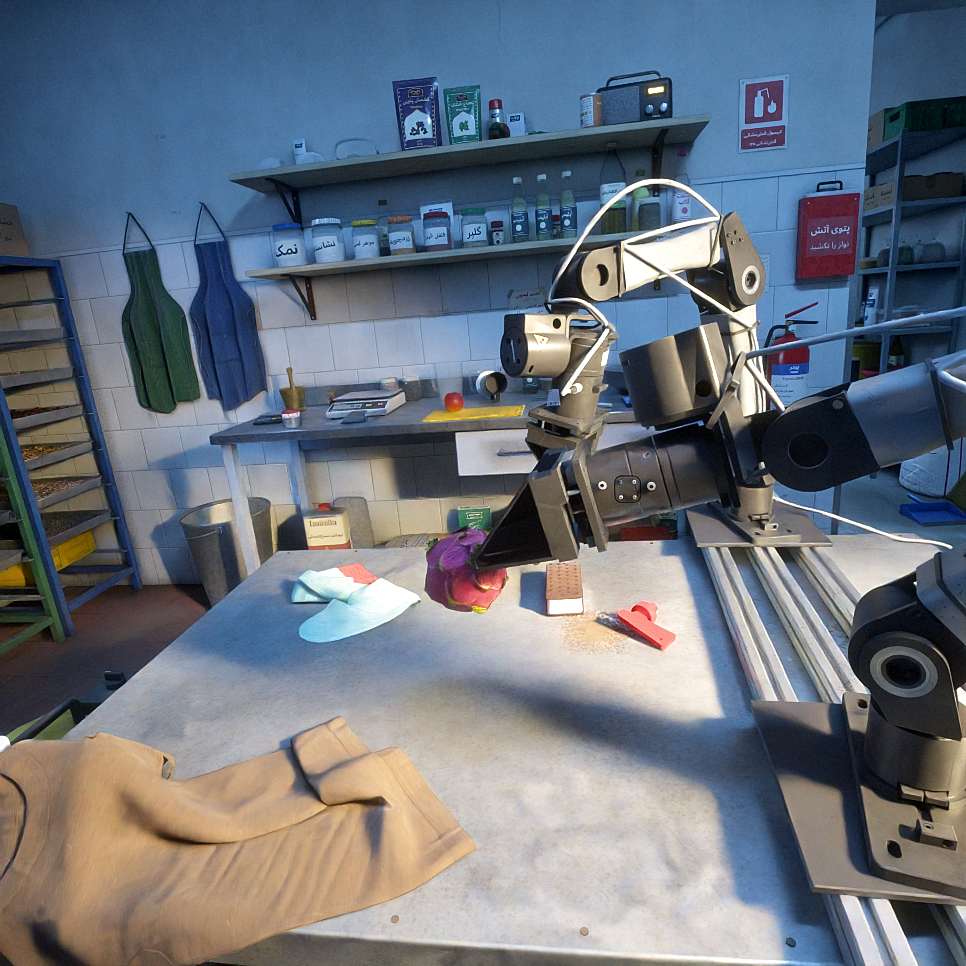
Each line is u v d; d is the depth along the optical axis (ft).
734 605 2.390
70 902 1.427
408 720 2.029
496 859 1.483
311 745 1.885
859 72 6.774
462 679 2.233
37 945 1.459
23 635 7.697
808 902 1.308
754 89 6.947
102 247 8.465
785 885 1.351
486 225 7.270
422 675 2.278
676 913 1.312
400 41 7.281
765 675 1.940
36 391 9.262
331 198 7.904
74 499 9.727
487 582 1.654
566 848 1.497
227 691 2.277
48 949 1.459
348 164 6.963
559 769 1.758
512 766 1.785
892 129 10.966
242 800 1.720
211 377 8.763
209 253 8.261
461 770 1.786
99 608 9.263
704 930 1.271
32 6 7.686
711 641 2.337
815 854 1.289
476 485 8.776
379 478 8.939
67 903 1.424
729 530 3.089
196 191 8.097
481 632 2.549
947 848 1.234
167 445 9.234
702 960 1.218
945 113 11.035
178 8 7.482
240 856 1.541
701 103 7.065
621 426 6.276
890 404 1.181
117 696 2.300
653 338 7.888
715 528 3.131
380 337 8.343
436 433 8.413
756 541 2.887
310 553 3.592
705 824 1.530
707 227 2.497
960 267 10.944
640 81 6.676
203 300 8.506
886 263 11.885
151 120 7.908
